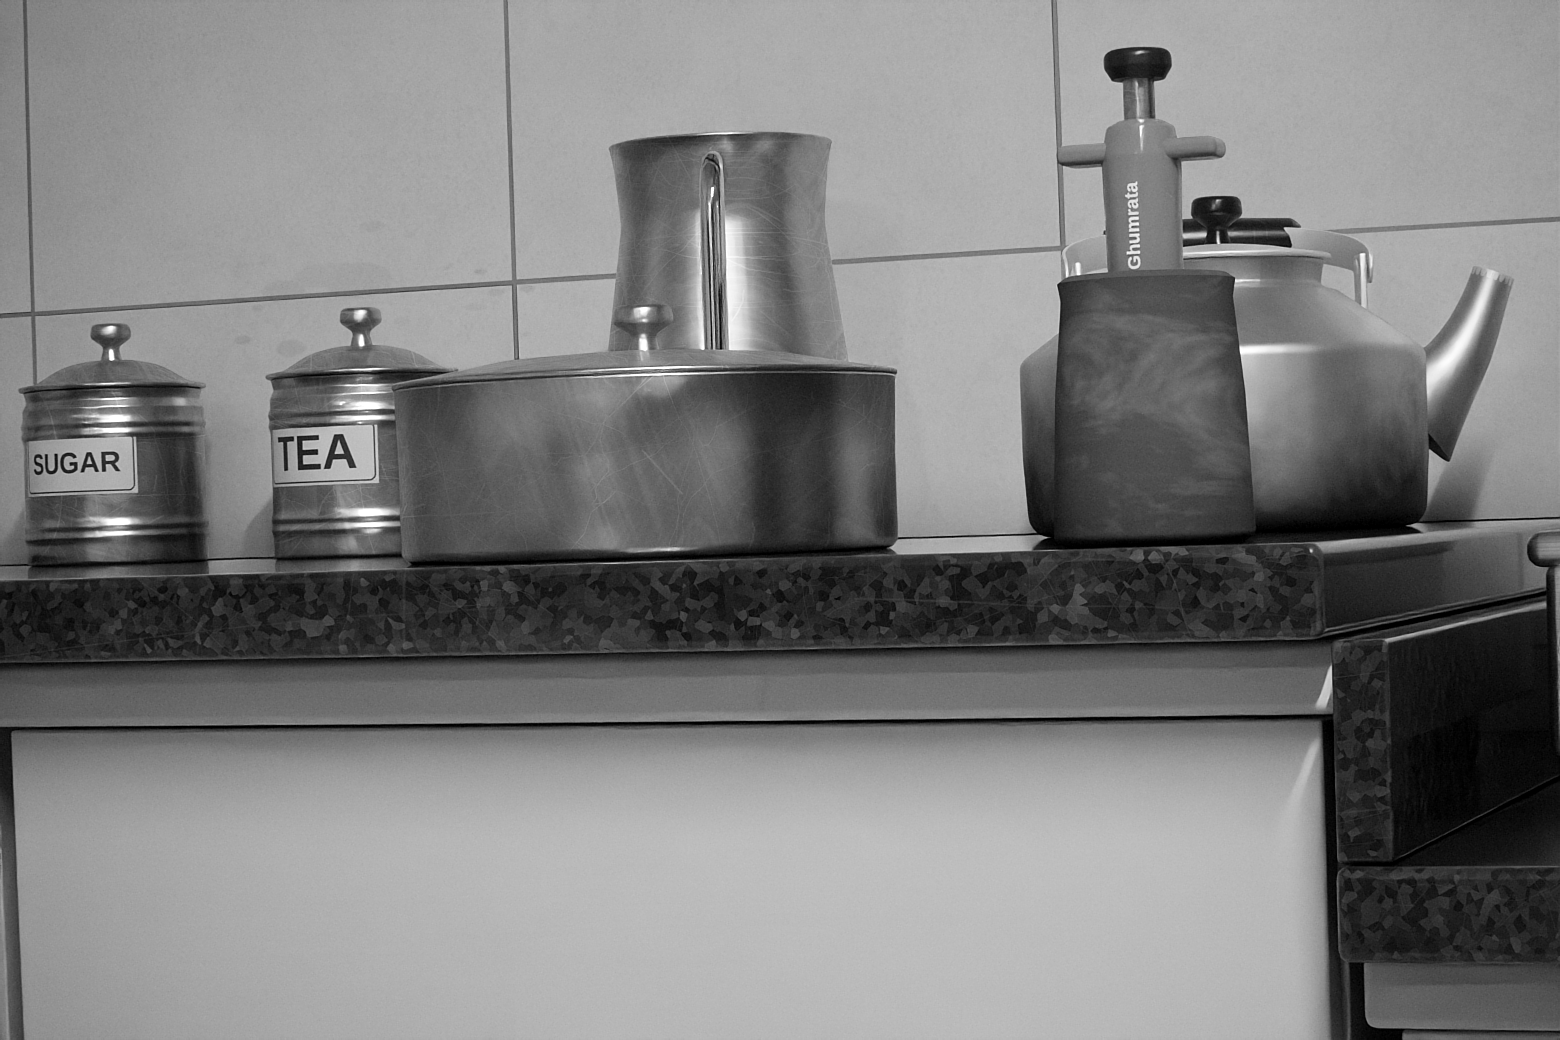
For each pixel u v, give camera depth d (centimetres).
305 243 187.1
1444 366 150.4
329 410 172.5
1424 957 106.0
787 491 125.9
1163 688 112.0
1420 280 165.0
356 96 185.8
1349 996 113.2
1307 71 166.9
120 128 191.3
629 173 162.2
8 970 132.4
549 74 181.6
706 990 119.4
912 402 174.5
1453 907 105.6
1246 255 147.3
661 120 179.3
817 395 126.8
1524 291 163.2
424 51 184.3
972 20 173.1
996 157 172.7
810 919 117.9
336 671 123.1
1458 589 127.7
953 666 114.6
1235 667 111.2
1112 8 170.4
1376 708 106.8
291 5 187.2
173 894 127.1
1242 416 115.8
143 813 127.5
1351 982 113.4
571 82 181.2
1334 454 144.0
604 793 120.7
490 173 183.0
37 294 193.4
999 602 110.8
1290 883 111.8
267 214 187.9
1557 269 162.6
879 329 175.1
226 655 121.3
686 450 124.4
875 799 117.0
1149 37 169.7
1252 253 147.2
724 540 124.8
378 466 172.6
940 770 116.1
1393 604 116.8
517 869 121.9
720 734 119.0
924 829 116.4
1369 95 165.8
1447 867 105.9
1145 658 112.2
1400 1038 120.4
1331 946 111.8
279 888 125.5
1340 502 144.2
